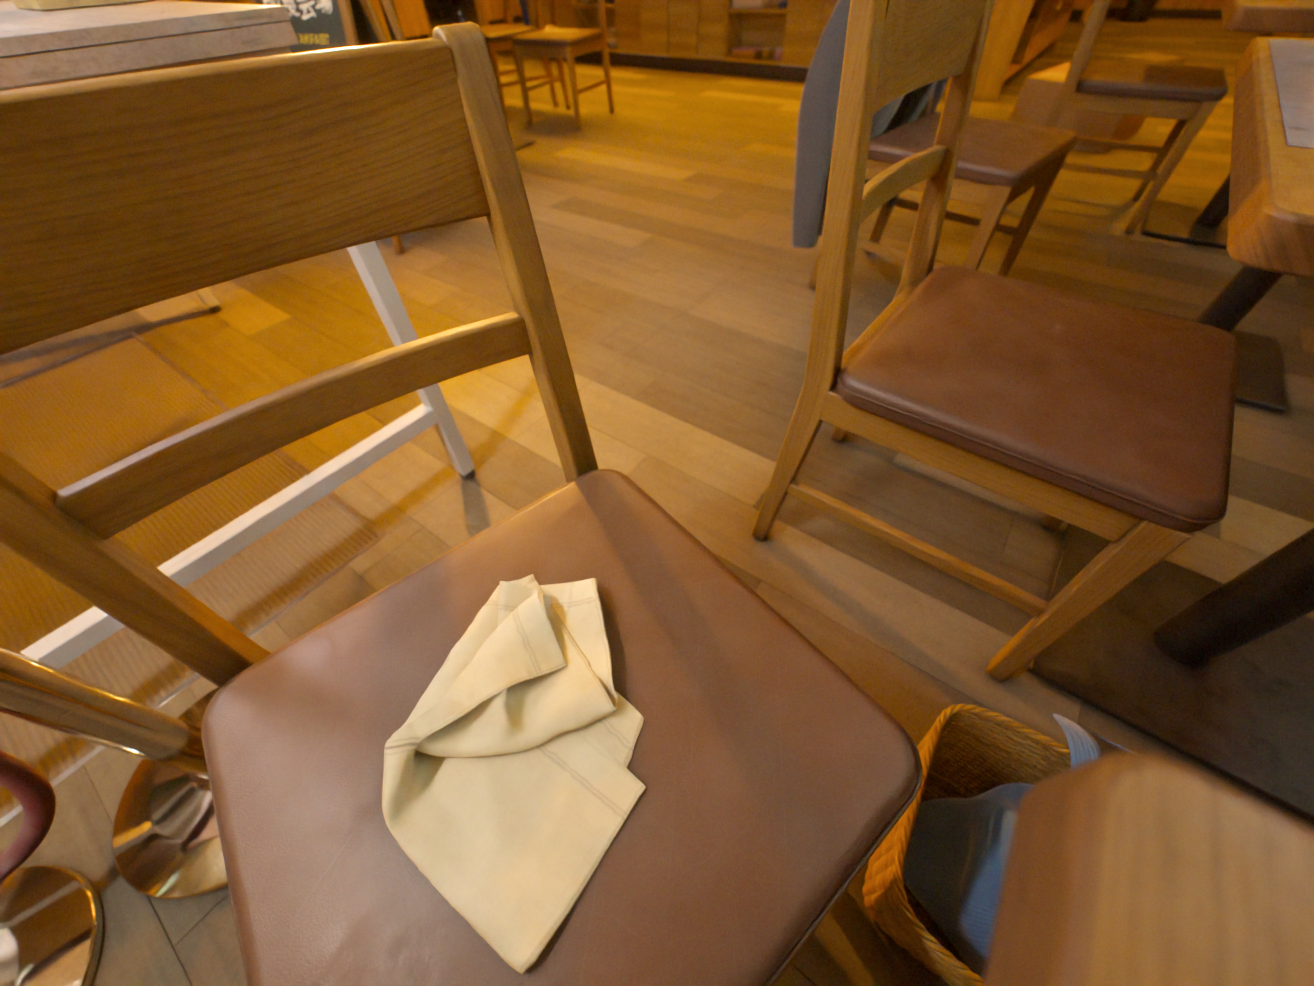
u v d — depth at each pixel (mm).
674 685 388
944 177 762
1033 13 3326
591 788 338
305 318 1701
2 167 250
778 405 1304
